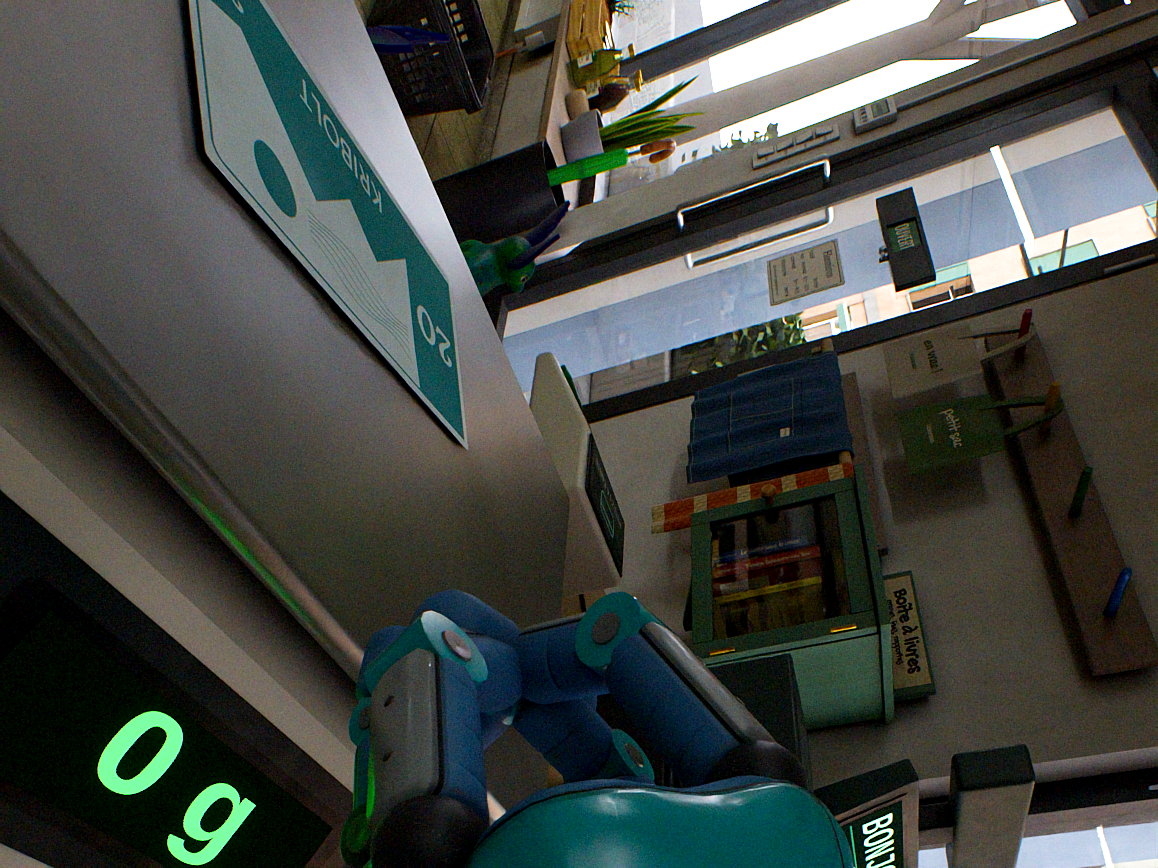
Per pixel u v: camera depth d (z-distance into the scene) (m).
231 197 0.203
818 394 1.686
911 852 0.805
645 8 3.760
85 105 0.164
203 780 0.218
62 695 0.183
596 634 0.142
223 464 0.187
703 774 0.124
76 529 0.175
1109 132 2.413
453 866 0.104
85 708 0.188
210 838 0.226
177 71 0.191
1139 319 1.739
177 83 0.190
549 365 0.599
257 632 0.222
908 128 2.399
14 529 0.166
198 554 0.204
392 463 0.263
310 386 0.224
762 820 0.105
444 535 0.294
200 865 0.226
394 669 0.126
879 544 1.577
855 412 1.790
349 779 0.261
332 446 0.231
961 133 2.338
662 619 1.705
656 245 2.539
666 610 1.714
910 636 1.452
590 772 0.170
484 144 3.260
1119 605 1.360
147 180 0.177
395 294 0.278
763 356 2.096
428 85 2.756
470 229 2.655
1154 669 1.332
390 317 0.272
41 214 0.151
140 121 0.177
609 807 0.098
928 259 2.104
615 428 2.091
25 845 0.188
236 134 0.206
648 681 0.133
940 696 1.421
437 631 0.131
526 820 0.096
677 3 3.674
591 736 0.168
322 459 0.226
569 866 0.094
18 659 0.174
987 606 1.487
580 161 2.638
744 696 0.621
